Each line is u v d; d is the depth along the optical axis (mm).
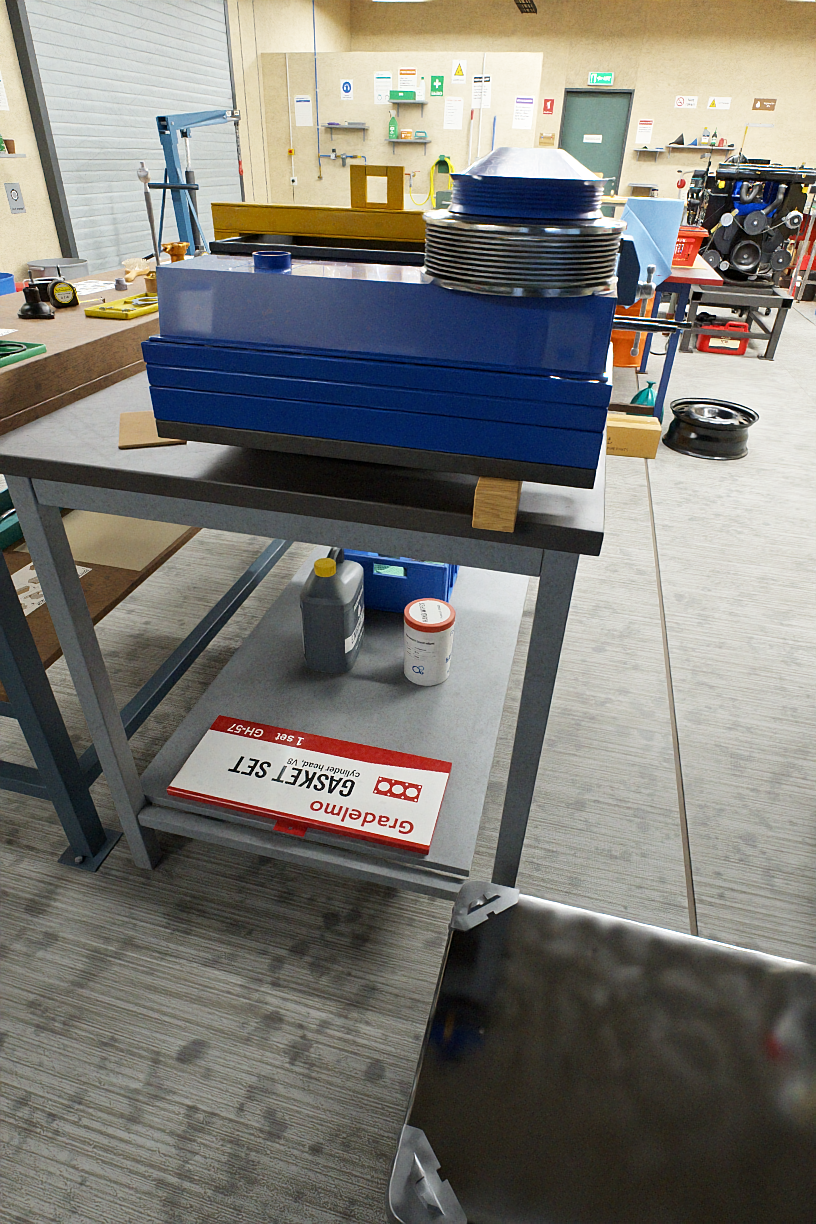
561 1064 785
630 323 1171
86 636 1055
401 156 7776
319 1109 1037
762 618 2205
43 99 4689
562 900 1346
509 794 991
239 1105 1038
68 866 1377
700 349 5339
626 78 9378
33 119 4724
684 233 3299
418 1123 733
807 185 4813
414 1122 734
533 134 7355
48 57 4679
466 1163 704
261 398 725
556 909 951
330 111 7696
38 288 1668
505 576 2011
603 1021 827
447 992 852
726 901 1352
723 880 1392
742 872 1408
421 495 774
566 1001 846
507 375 650
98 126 5254
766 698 1873
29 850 1405
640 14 8965
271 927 1282
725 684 1919
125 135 5564
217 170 6967
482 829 1484
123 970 1205
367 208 977
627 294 1542
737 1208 676
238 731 1425
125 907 1307
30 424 939
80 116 5056
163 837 1443
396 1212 667
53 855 1397
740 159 4904
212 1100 1042
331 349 698
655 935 922
